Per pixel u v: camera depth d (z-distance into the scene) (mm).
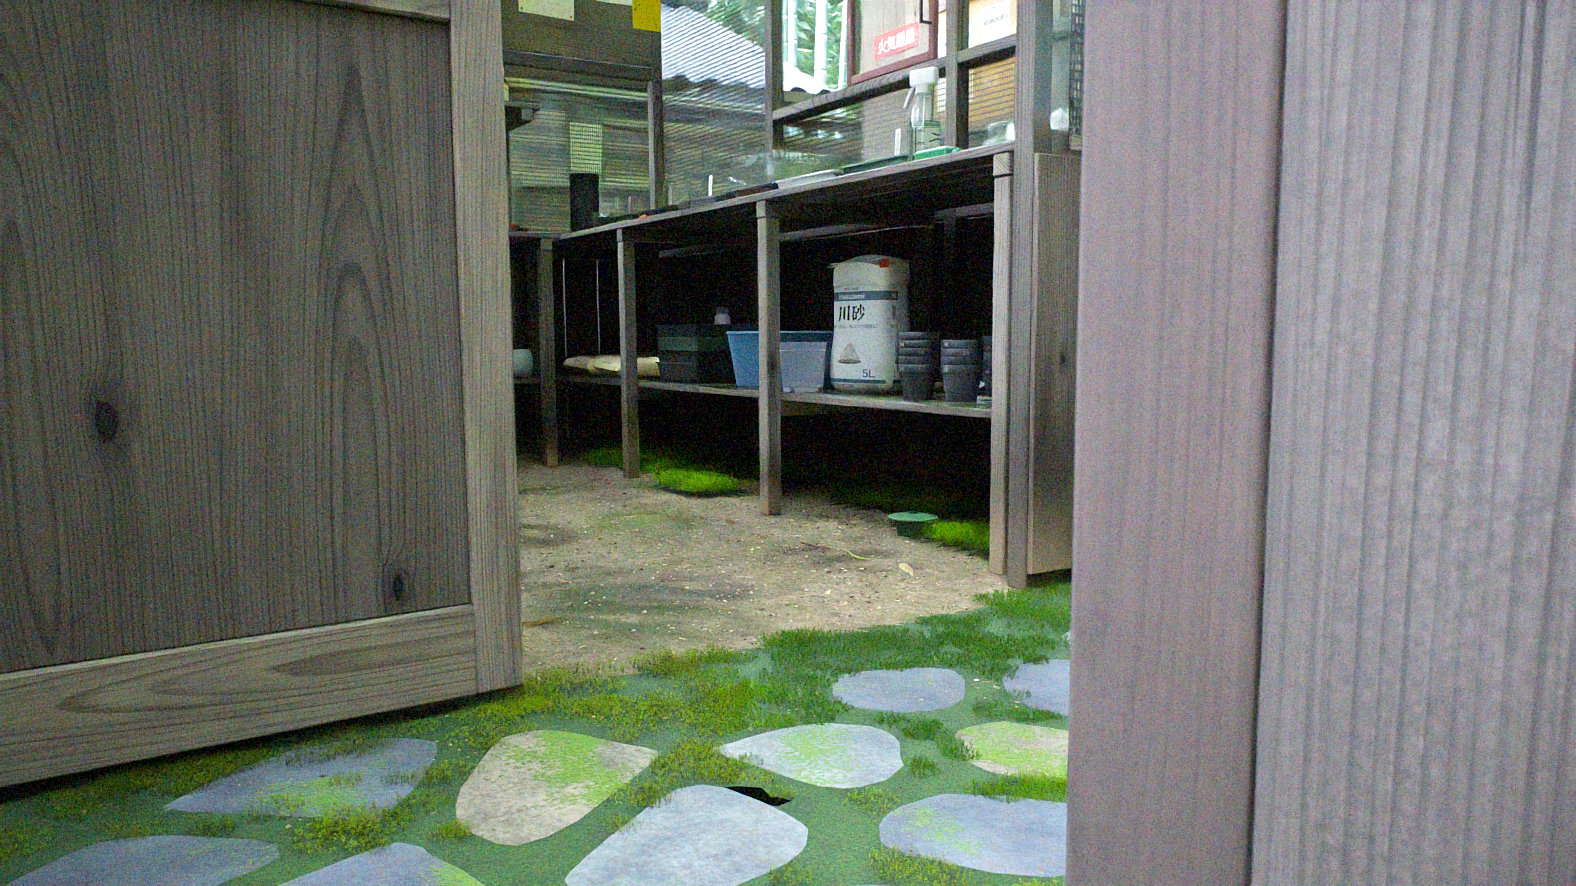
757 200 2693
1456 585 261
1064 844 980
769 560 2221
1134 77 329
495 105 1295
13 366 1061
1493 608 254
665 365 3372
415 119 1255
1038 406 1897
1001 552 2057
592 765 1167
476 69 1279
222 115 1144
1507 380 249
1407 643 272
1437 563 265
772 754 1194
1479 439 255
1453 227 257
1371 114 270
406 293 1266
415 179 1260
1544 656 246
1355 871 287
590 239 3792
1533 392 244
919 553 2282
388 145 1240
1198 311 315
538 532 2547
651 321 4346
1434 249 260
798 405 2771
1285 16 290
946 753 1189
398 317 1263
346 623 1256
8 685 1072
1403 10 263
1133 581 341
